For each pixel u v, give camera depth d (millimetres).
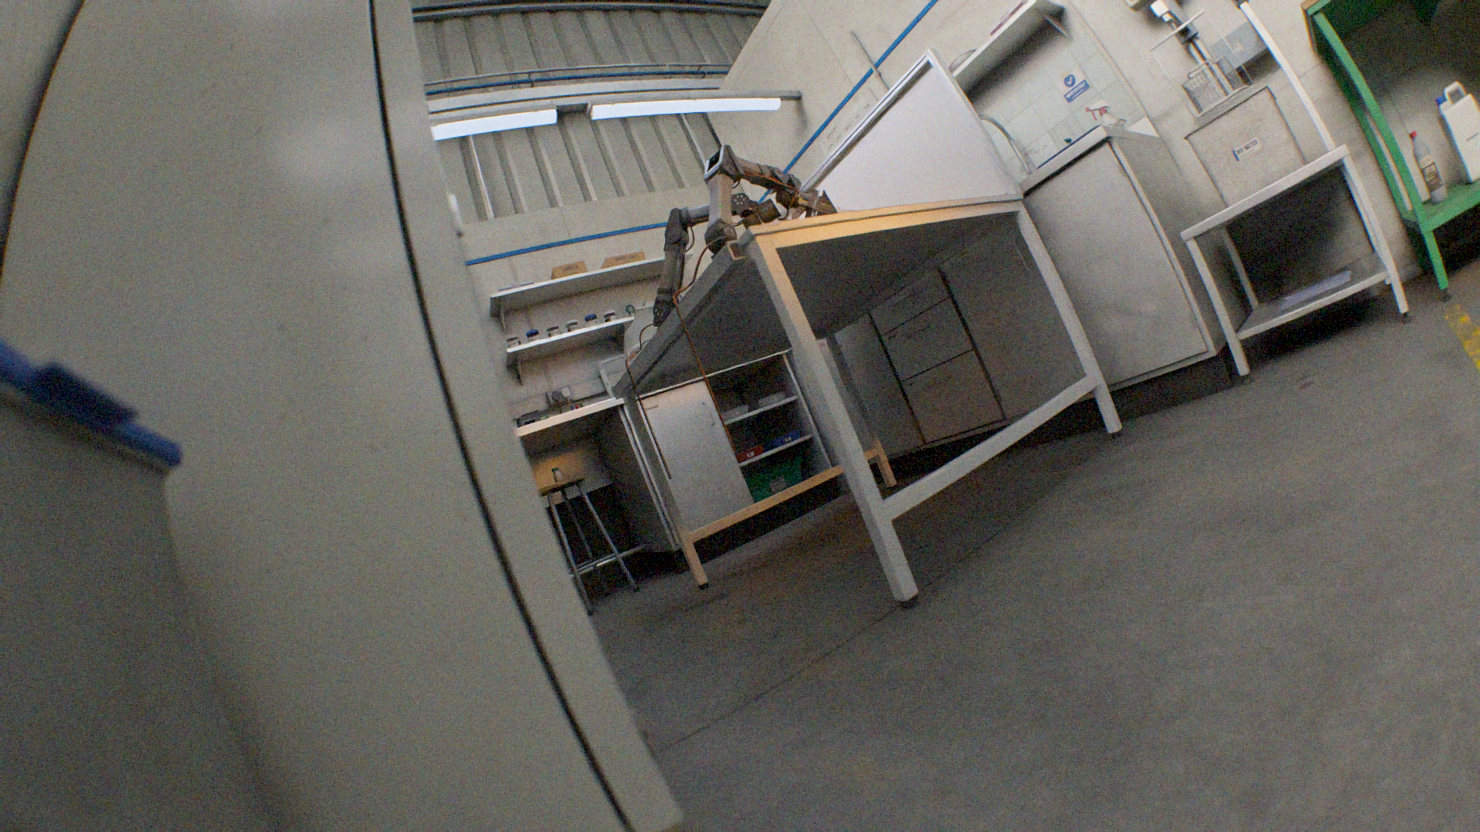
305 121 479
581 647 468
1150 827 289
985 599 925
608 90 3886
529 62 3874
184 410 368
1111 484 1169
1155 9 1271
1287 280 1453
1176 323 1405
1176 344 1421
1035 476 1598
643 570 3157
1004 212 1570
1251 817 223
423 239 509
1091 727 460
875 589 1265
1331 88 1039
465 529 456
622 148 3986
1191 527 746
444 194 530
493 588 451
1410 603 248
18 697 64
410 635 410
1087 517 1055
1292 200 1346
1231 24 1287
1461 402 366
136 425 244
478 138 3531
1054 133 2121
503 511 475
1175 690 432
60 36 297
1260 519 623
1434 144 696
